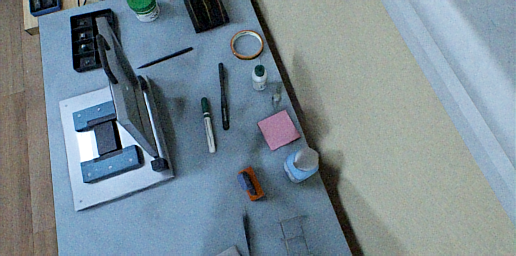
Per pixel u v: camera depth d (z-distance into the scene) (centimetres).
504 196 17.2
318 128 53.6
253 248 48.7
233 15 65.0
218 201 51.3
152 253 48.4
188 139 55.2
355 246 53.6
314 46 42.8
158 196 51.6
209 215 50.5
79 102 56.1
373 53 28.0
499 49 12.7
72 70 60.3
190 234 49.5
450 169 22.5
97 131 52.9
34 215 127.0
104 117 53.8
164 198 51.5
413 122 25.2
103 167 50.5
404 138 27.3
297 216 50.4
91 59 60.9
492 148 16.8
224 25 64.1
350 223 52.3
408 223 31.5
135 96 50.7
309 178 52.7
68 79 59.5
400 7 20.7
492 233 20.3
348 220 52.9
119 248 48.7
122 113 32.3
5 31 159.9
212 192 51.8
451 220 24.2
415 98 23.9
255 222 50.1
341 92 38.3
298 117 66.3
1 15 163.6
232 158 53.9
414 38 20.4
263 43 62.5
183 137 55.3
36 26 71.3
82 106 55.9
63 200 51.4
